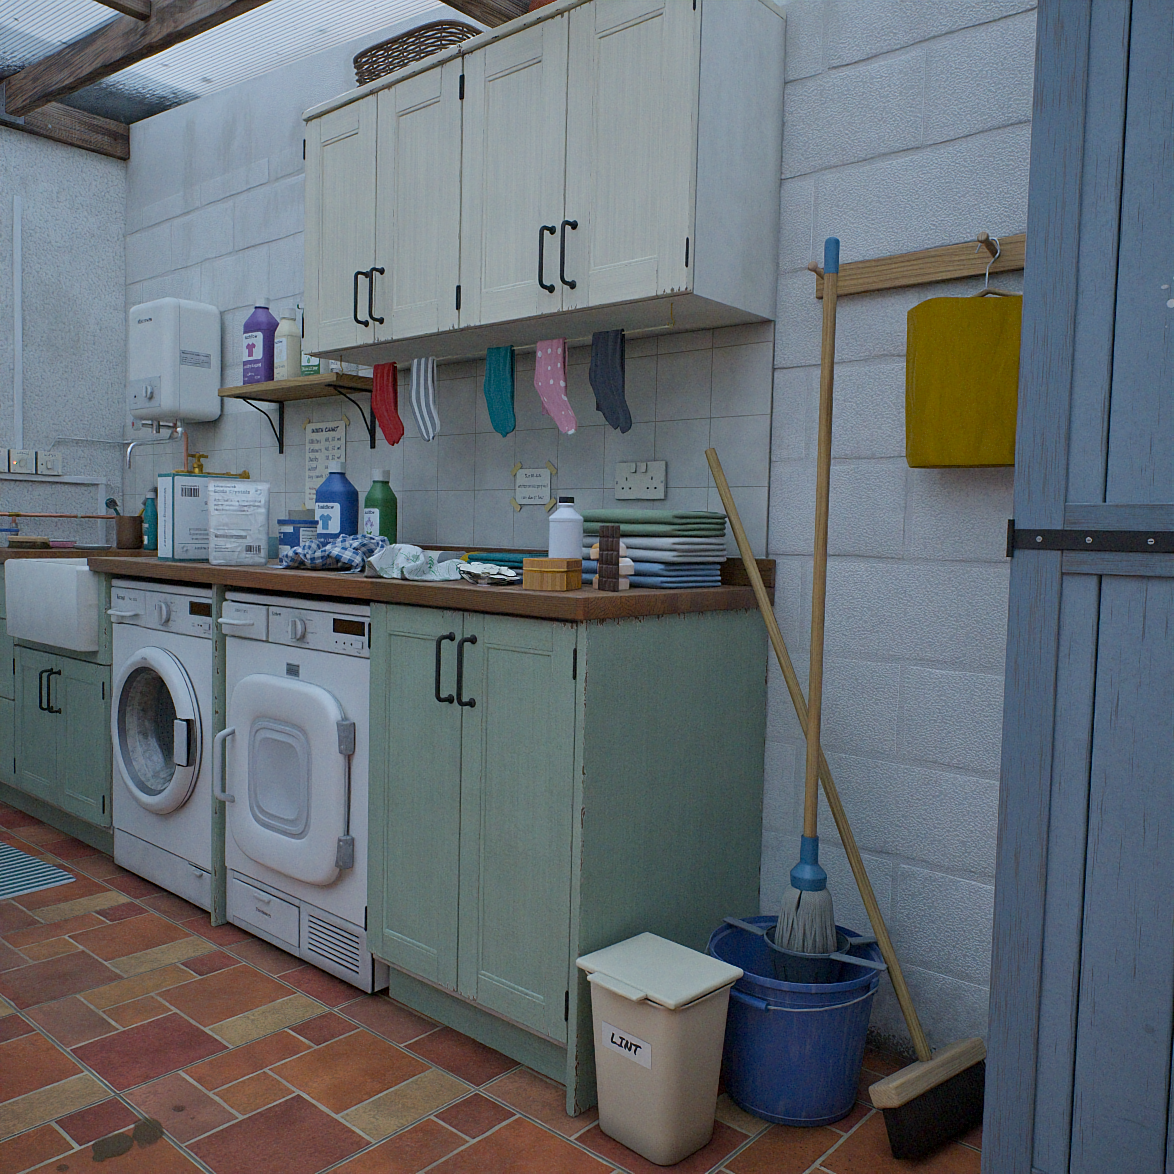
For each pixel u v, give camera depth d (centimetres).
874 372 201.0
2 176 373.1
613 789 180.8
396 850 209.3
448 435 282.0
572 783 176.0
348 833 222.5
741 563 219.6
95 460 403.8
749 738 214.1
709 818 204.4
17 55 339.7
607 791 179.5
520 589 186.4
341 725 218.1
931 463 184.6
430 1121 175.6
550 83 211.8
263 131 340.8
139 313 352.9
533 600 177.5
